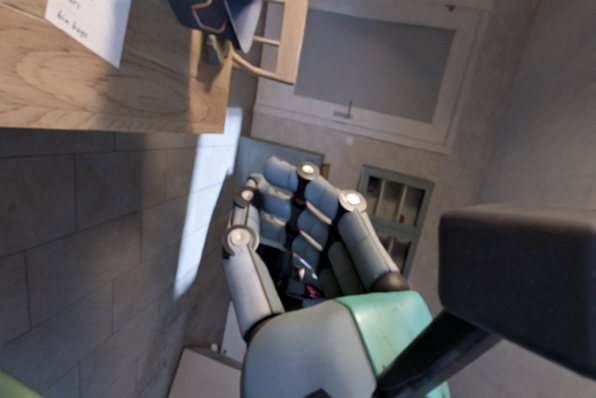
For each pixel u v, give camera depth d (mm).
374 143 2781
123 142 1349
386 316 90
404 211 2830
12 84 287
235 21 518
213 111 707
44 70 313
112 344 1557
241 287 115
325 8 2650
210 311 2928
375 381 76
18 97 294
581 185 1534
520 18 2325
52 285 1137
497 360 1918
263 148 2685
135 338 1753
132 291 1634
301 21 943
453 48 2475
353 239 124
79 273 1252
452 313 52
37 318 1103
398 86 2649
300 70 2827
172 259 1994
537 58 2156
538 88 2071
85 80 362
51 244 1099
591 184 1474
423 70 2575
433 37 2508
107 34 379
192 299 2446
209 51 602
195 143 1987
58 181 1076
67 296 1216
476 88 2492
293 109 2901
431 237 2827
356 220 127
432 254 2857
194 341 2672
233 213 149
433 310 2966
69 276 1206
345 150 2859
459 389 2301
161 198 1729
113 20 384
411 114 2669
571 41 1831
